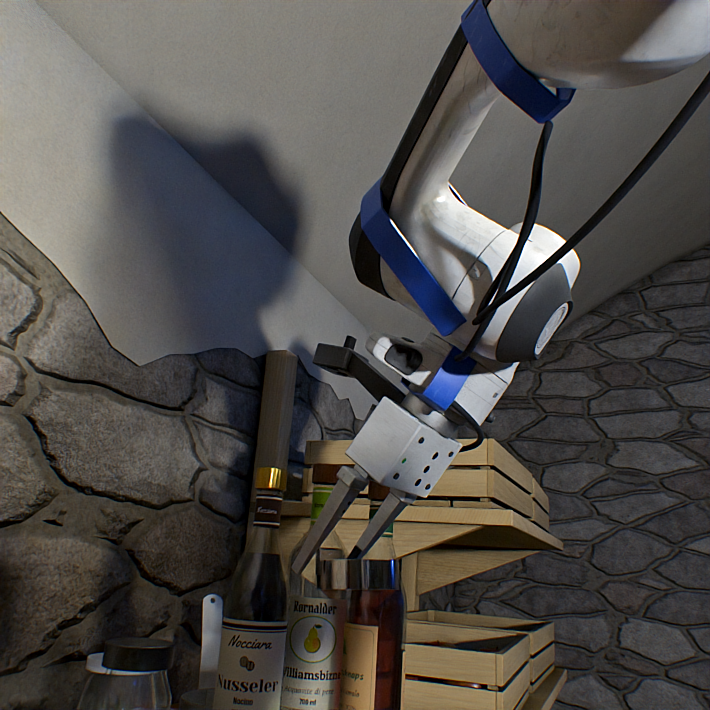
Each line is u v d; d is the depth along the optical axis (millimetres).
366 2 892
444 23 994
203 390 896
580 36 350
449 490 913
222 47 815
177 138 863
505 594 2125
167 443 818
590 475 2141
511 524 833
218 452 922
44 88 662
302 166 1038
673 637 1919
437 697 841
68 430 670
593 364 2247
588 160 1509
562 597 2061
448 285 484
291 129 973
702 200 1932
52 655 637
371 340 582
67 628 656
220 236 953
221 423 933
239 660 614
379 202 490
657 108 1457
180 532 833
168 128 845
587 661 1982
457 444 621
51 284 659
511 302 466
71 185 689
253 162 970
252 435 1012
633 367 2195
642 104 1422
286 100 931
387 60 987
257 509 678
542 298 468
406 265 495
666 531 2010
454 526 865
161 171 832
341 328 1368
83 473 686
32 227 639
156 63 777
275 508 678
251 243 1036
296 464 1146
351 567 565
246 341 1006
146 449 781
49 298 656
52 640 638
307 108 965
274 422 1006
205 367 903
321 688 682
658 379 2154
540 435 2240
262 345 1052
